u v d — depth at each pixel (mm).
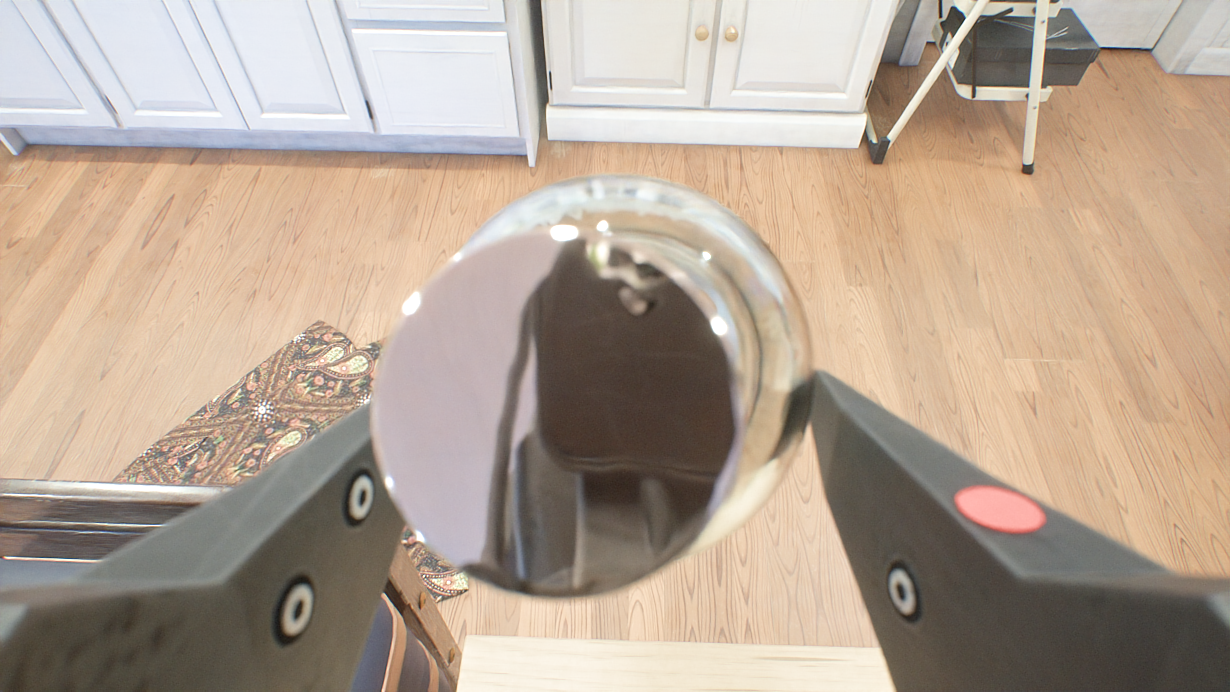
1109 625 61
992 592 77
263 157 2031
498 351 59
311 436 1484
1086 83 2287
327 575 93
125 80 1795
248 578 77
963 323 1691
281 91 1804
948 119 2165
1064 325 1690
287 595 84
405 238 1843
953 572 84
